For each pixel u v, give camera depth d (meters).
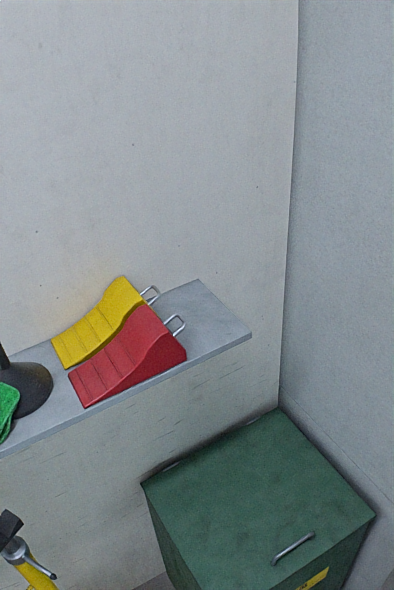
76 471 1.463
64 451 1.389
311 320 1.451
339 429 1.538
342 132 1.067
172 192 1.119
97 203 1.036
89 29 0.846
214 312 1.190
